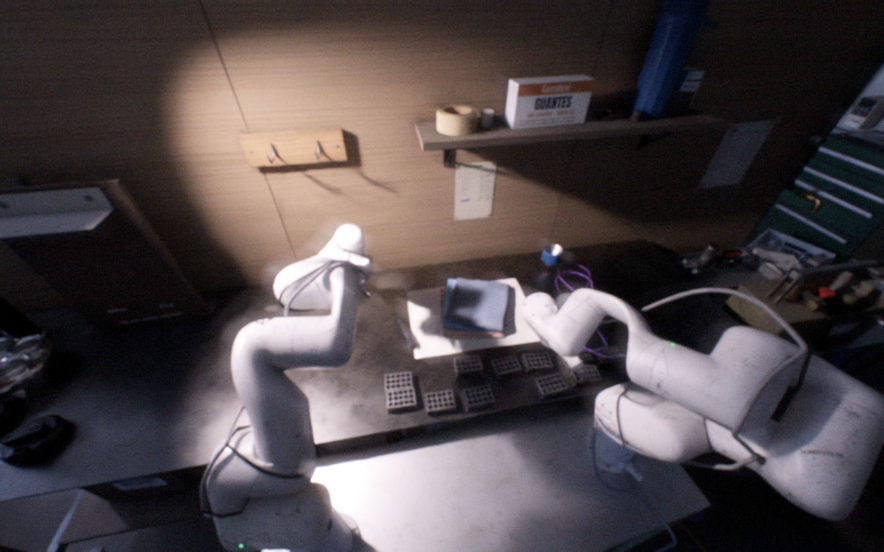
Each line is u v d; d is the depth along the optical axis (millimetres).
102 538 1381
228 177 1004
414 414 892
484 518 791
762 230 2844
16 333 1033
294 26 804
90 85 808
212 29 781
